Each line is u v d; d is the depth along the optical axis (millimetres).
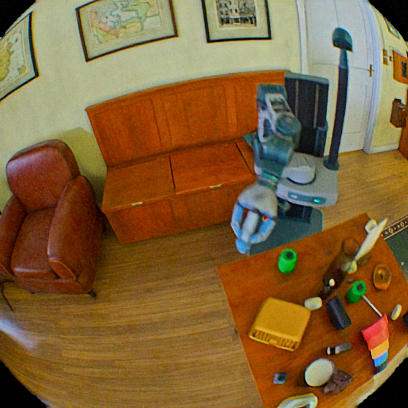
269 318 659
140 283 1699
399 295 648
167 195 1624
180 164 1828
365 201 1937
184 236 1951
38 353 1244
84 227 1545
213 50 1502
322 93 994
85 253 1504
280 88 777
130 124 1723
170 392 1122
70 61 1319
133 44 1350
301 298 763
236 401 1040
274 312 670
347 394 437
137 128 1757
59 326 1451
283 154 622
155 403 1060
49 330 1417
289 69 1665
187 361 1275
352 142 2362
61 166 1537
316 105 1045
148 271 1764
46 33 1081
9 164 1475
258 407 982
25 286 1450
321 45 1602
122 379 1184
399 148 2377
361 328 621
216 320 1456
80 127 1685
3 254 1315
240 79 1644
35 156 1467
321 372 468
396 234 1620
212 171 1731
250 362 636
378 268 743
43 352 1262
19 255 1375
